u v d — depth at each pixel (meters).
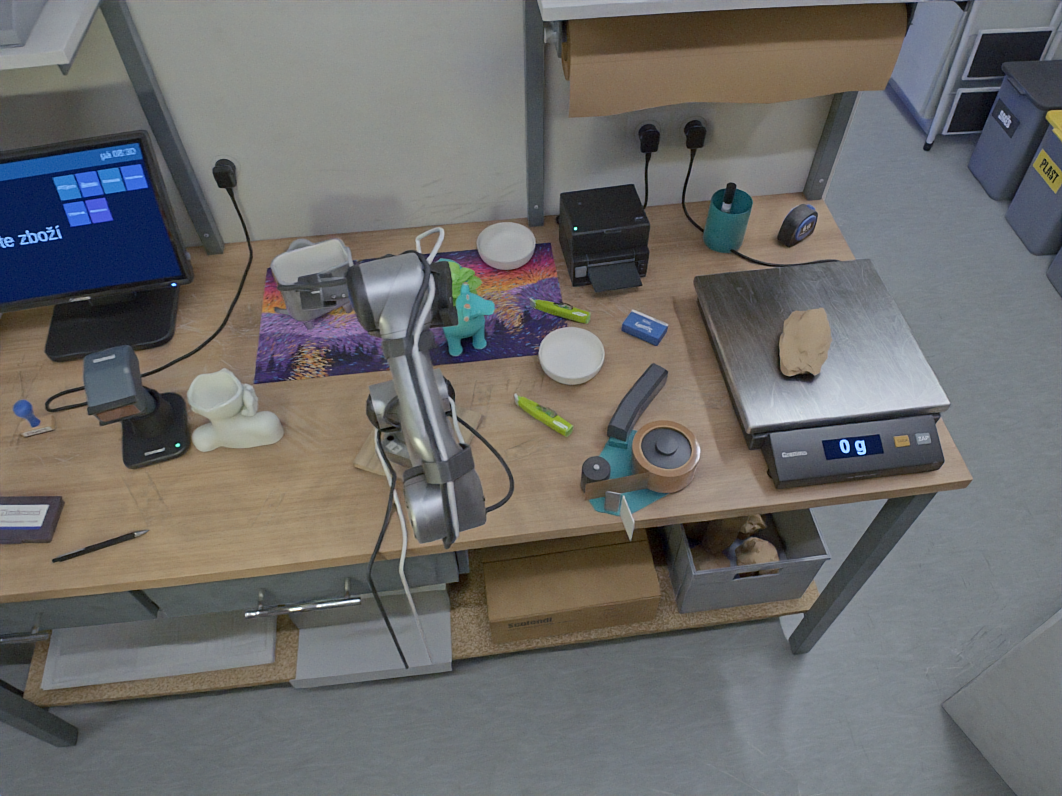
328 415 1.254
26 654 1.857
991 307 2.551
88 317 1.359
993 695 1.601
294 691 1.813
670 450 1.136
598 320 1.378
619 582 1.624
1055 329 2.492
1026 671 1.485
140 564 1.097
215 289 1.426
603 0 0.964
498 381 1.295
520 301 1.405
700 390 1.282
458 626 1.713
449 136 1.386
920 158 3.036
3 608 1.125
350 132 1.354
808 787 1.683
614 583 1.623
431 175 1.446
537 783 1.693
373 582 1.211
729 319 1.287
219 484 1.177
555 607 1.592
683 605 1.689
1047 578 1.971
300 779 1.697
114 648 1.663
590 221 1.361
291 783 1.691
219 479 1.182
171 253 1.234
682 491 1.167
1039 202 2.621
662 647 1.874
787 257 1.474
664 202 1.572
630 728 1.762
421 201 1.490
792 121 1.458
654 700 1.800
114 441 1.224
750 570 1.582
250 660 1.651
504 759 1.724
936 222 2.806
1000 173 2.808
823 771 1.702
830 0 0.992
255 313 1.390
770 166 1.536
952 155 3.050
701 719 1.774
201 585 1.142
